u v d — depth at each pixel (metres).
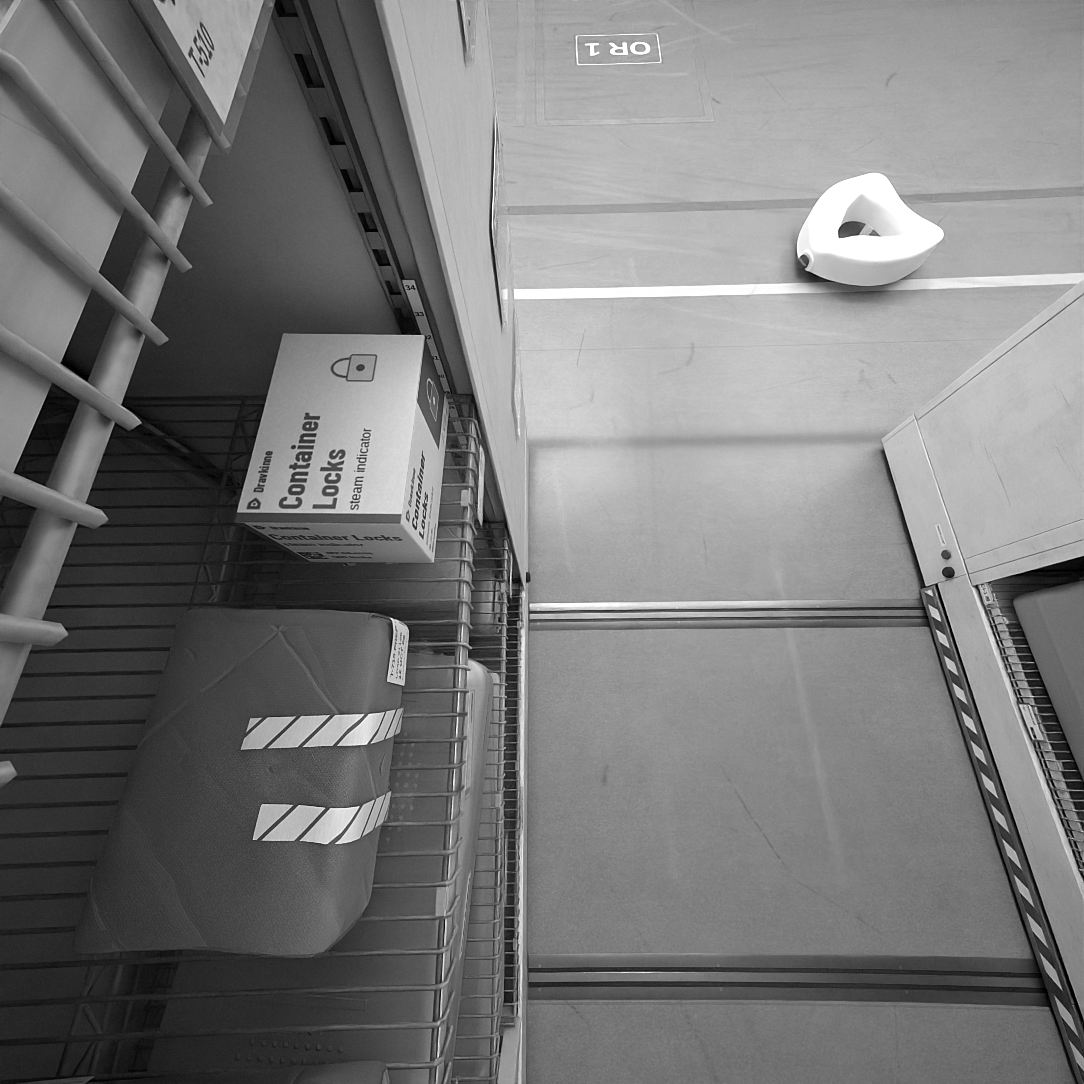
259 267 0.354
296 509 0.322
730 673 1.278
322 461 0.335
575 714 1.245
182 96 0.258
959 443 1.218
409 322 0.391
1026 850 1.074
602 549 1.405
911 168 1.963
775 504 1.451
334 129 0.271
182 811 0.279
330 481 0.329
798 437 1.532
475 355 0.423
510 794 1.182
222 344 0.428
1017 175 1.938
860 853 1.134
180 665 0.308
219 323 0.405
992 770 1.139
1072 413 0.965
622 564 1.388
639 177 1.969
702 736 1.224
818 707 1.247
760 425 1.549
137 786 0.283
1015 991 1.048
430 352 0.390
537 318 1.716
